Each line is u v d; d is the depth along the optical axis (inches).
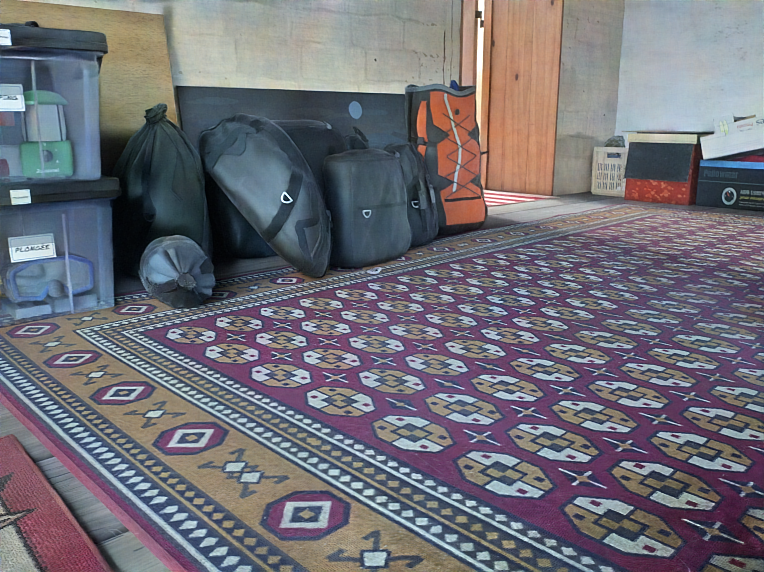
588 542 25.40
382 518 27.02
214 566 24.01
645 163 136.62
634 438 33.78
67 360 45.00
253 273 71.30
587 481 29.79
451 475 30.40
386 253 75.35
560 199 143.00
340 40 103.05
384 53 109.49
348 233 71.82
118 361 44.85
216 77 90.14
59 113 53.28
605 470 30.70
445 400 38.49
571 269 73.19
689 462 31.33
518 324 53.15
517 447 32.98
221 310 57.06
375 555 24.67
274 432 34.55
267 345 48.22
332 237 72.89
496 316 55.44
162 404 38.05
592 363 44.48
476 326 52.65
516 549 25.01
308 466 31.14
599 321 53.91
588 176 159.10
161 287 55.62
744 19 136.84
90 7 77.19
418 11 112.84
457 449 32.77
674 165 132.26
